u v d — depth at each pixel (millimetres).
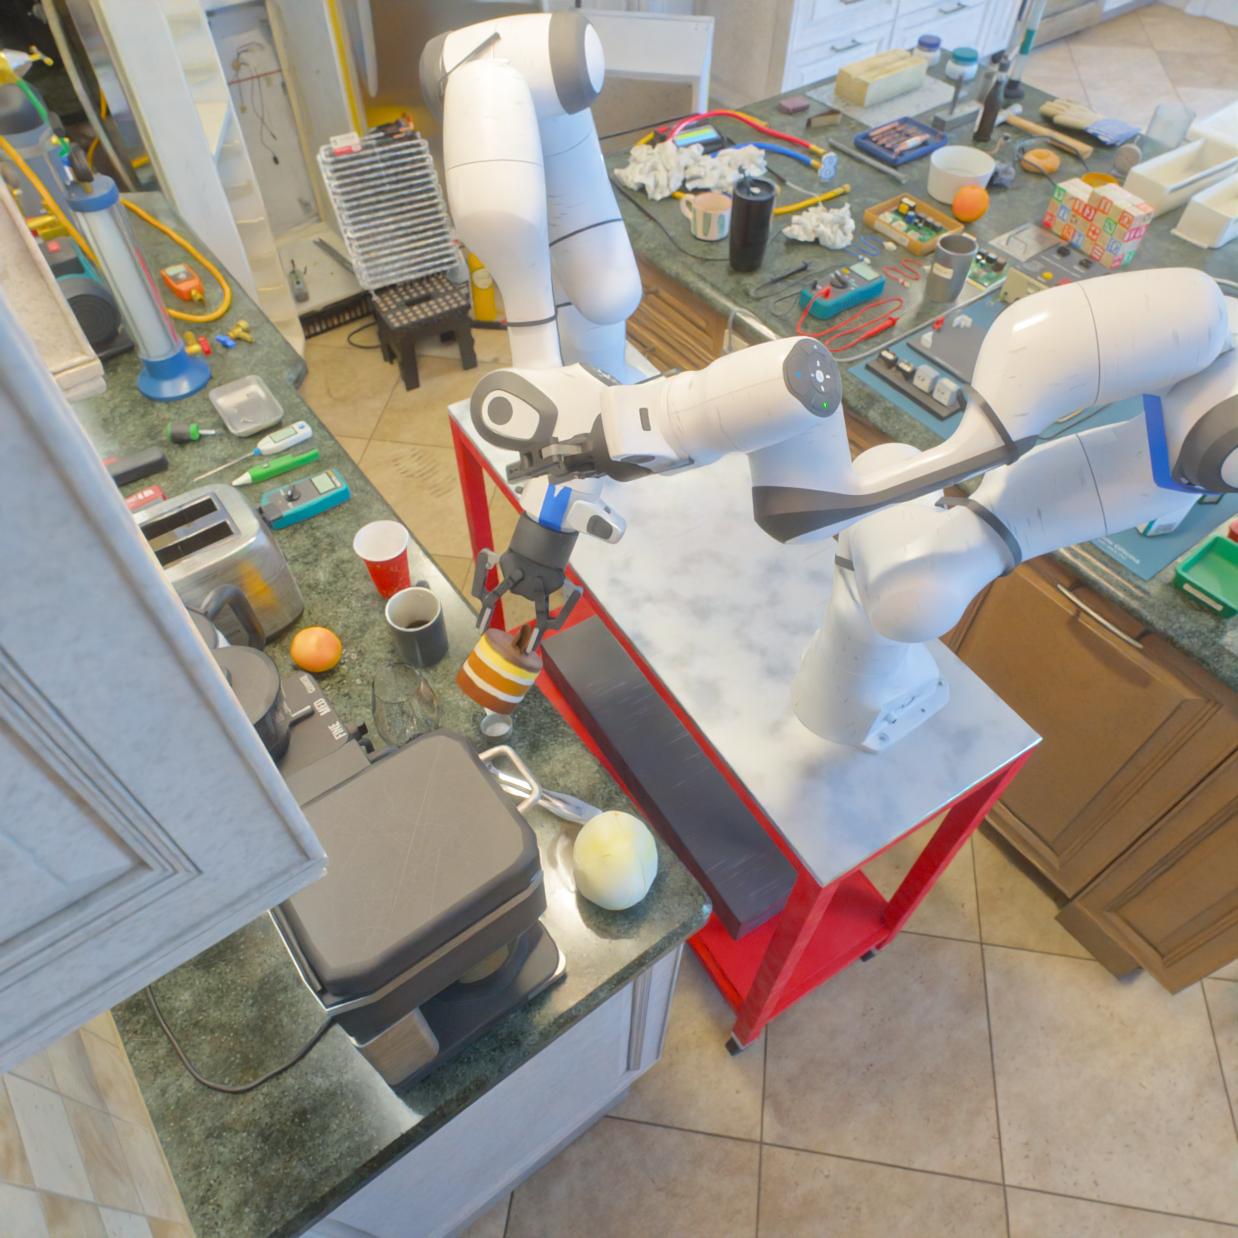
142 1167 900
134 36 2011
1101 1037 1890
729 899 1738
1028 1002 1931
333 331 3362
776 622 1374
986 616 1776
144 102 2107
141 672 360
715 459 850
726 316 1933
